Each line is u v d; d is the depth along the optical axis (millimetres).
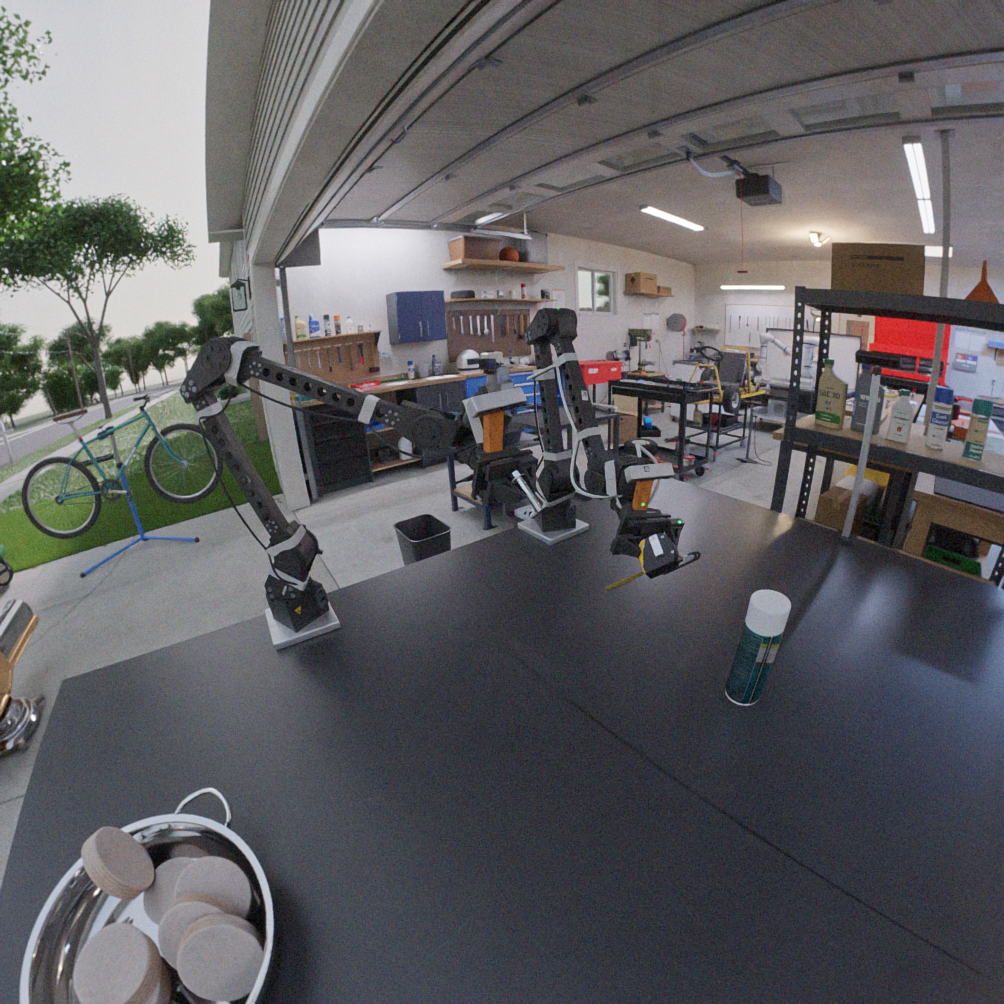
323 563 2649
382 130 1216
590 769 515
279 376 671
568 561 1051
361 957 283
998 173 1485
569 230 5025
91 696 562
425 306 4191
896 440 1100
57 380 44668
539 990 261
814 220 3524
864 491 2513
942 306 808
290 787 474
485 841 422
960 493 1220
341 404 675
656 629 787
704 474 3938
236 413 10170
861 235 3682
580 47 1082
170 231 15858
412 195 2659
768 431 5563
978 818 306
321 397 666
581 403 946
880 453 1070
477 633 808
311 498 3787
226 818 412
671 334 7346
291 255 2956
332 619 823
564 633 798
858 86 1005
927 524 1317
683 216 4104
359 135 1159
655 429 5434
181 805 373
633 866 379
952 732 434
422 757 541
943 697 498
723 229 4486
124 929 209
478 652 757
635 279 6078
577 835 424
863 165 2033
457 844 417
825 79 1013
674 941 292
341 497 3773
